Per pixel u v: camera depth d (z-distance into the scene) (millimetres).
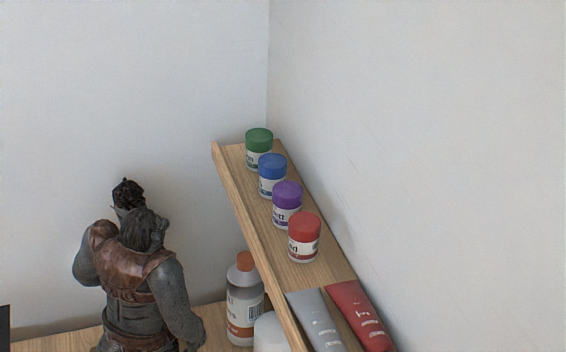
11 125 990
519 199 499
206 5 978
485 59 513
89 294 1205
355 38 732
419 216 652
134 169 1092
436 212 619
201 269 1251
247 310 1083
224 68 1042
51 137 1019
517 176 497
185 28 988
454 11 543
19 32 922
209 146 1110
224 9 990
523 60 471
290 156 1016
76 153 1046
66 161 1049
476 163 545
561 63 436
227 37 1015
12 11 904
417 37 605
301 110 937
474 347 590
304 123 933
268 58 1049
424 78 604
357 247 815
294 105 963
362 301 769
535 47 457
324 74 834
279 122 1044
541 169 470
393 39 649
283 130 1030
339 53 780
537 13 450
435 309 649
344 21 753
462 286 595
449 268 612
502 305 540
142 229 883
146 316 938
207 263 1247
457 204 582
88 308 1222
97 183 1086
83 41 954
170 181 1125
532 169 479
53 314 1206
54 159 1041
